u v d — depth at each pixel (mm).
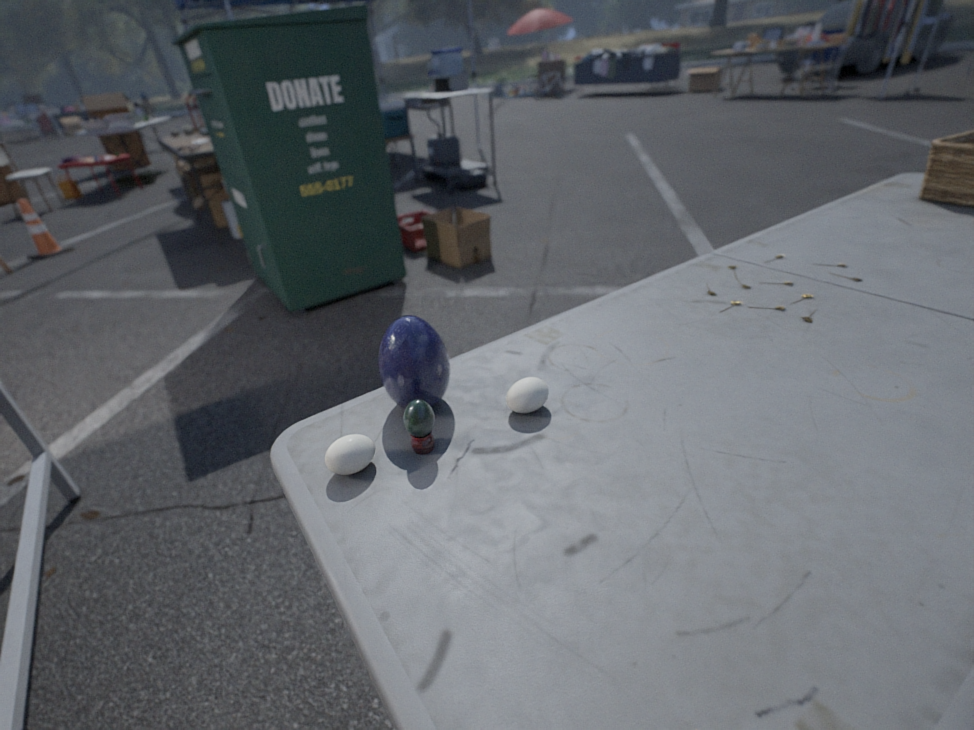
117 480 1676
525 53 27274
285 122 2261
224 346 2461
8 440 1935
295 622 1183
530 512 474
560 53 25231
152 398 2104
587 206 4037
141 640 1179
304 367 2213
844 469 486
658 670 346
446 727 328
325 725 990
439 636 380
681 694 332
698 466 506
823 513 444
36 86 36362
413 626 389
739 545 424
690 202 3876
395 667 363
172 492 1602
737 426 552
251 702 1039
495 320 2439
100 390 2201
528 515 472
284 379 2140
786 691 328
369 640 383
